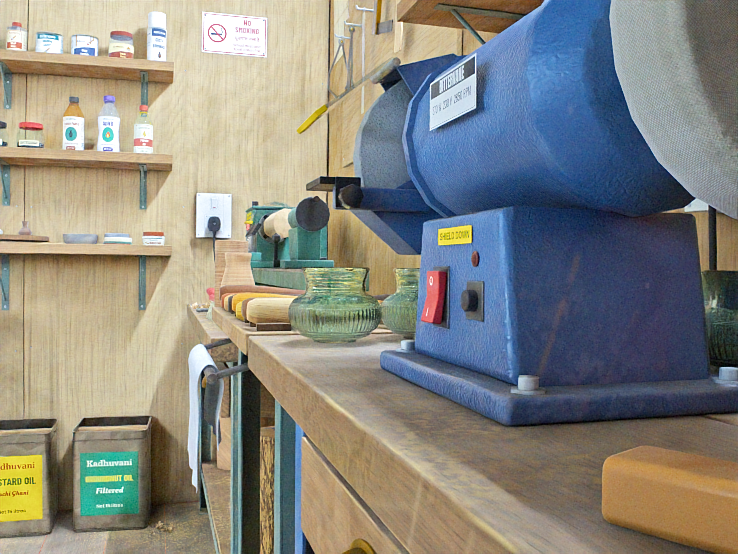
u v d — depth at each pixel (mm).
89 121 2532
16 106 2465
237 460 1389
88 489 2314
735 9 235
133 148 2576
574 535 194
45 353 2503
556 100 329
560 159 339
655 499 189
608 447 292
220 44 2653
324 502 535
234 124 2674
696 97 230
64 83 2507
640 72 245
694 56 227
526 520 206
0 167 2352
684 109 234
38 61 2321
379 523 411
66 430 2525
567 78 324
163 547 2208
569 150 334
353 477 343
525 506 218
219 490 2233
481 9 1223
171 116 2610
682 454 202
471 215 407
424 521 250
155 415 2610
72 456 2532
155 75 2497
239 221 2684
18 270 2475
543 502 222
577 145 331
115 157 2372
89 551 2161
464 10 1226
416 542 258
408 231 581
